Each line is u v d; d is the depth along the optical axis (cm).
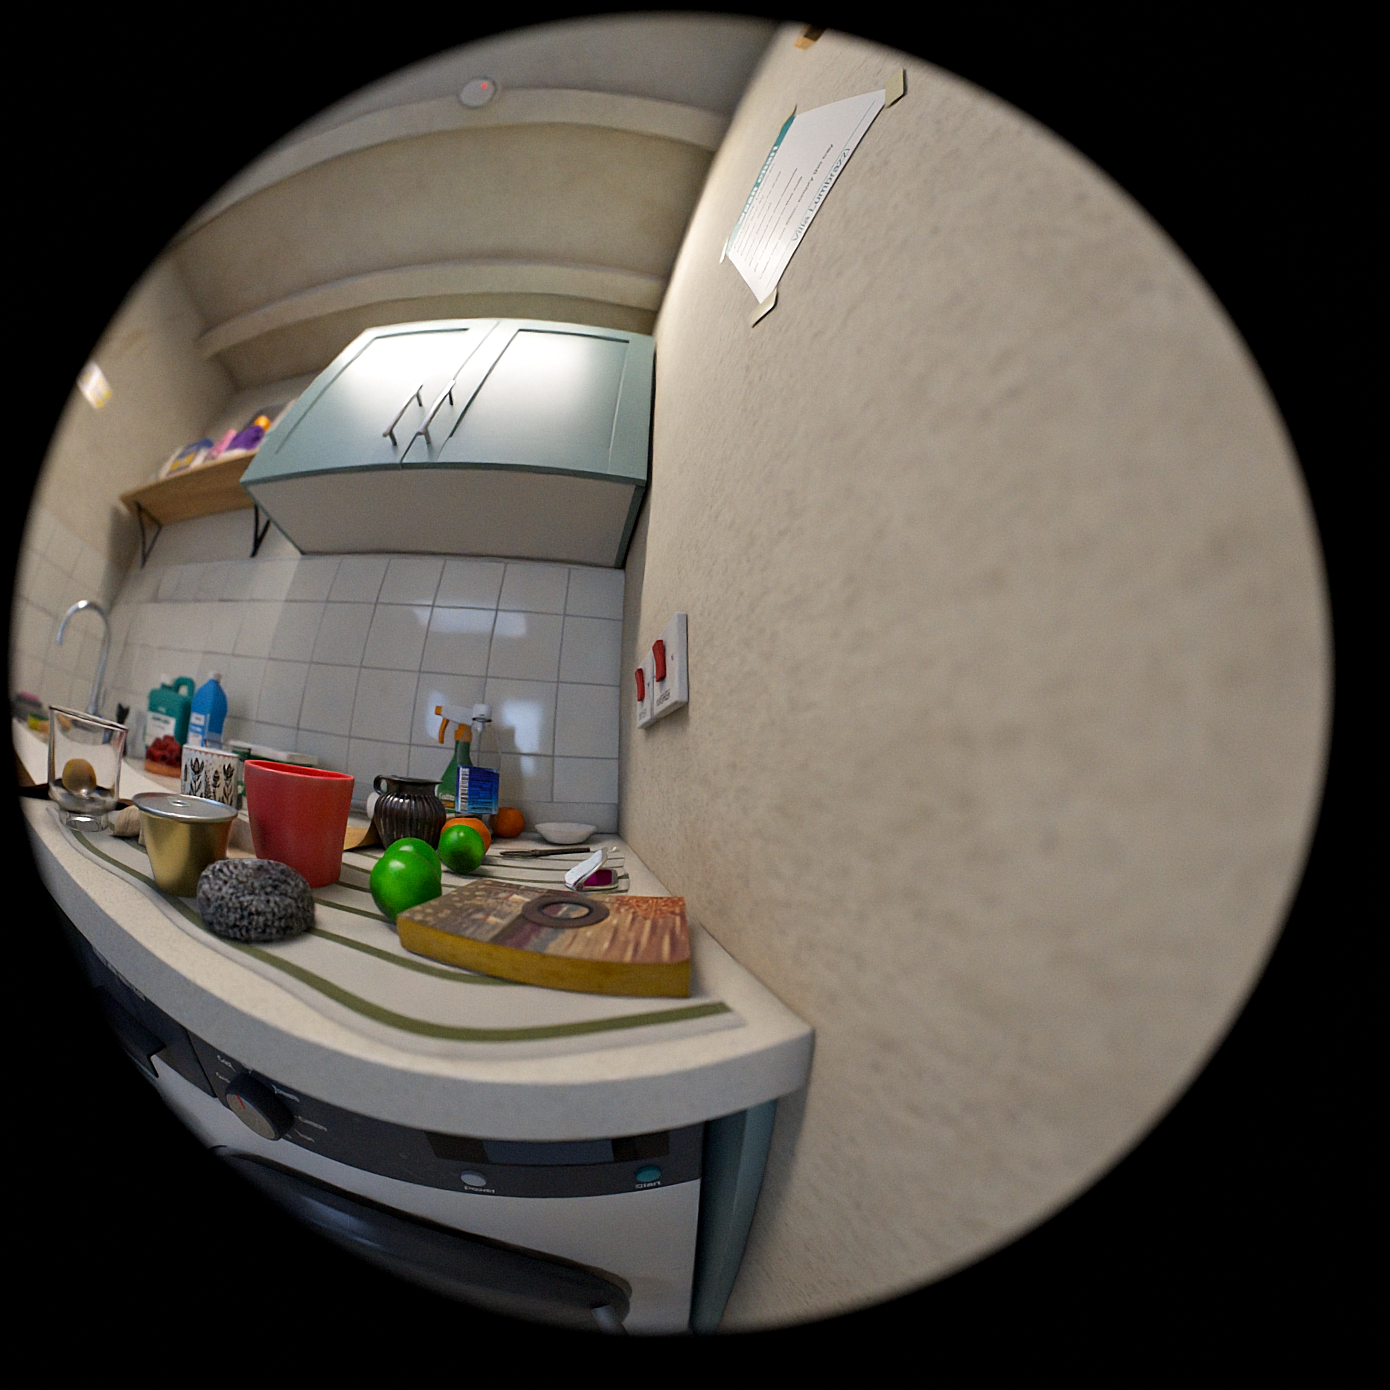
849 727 12.3
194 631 43.1
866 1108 5.9
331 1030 5.5
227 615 48.6
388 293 54.1
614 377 65.2
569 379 61.5
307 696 54.1
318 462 40.0
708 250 33.0
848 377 11.5
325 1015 6.1
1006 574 6.5
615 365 66.9
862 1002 8.5
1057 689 5.2
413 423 47.5
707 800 25.0
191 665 41.4
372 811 46.6
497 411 54.0
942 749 8.3
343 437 43.4
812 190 9.1
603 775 69.7
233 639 48.6
